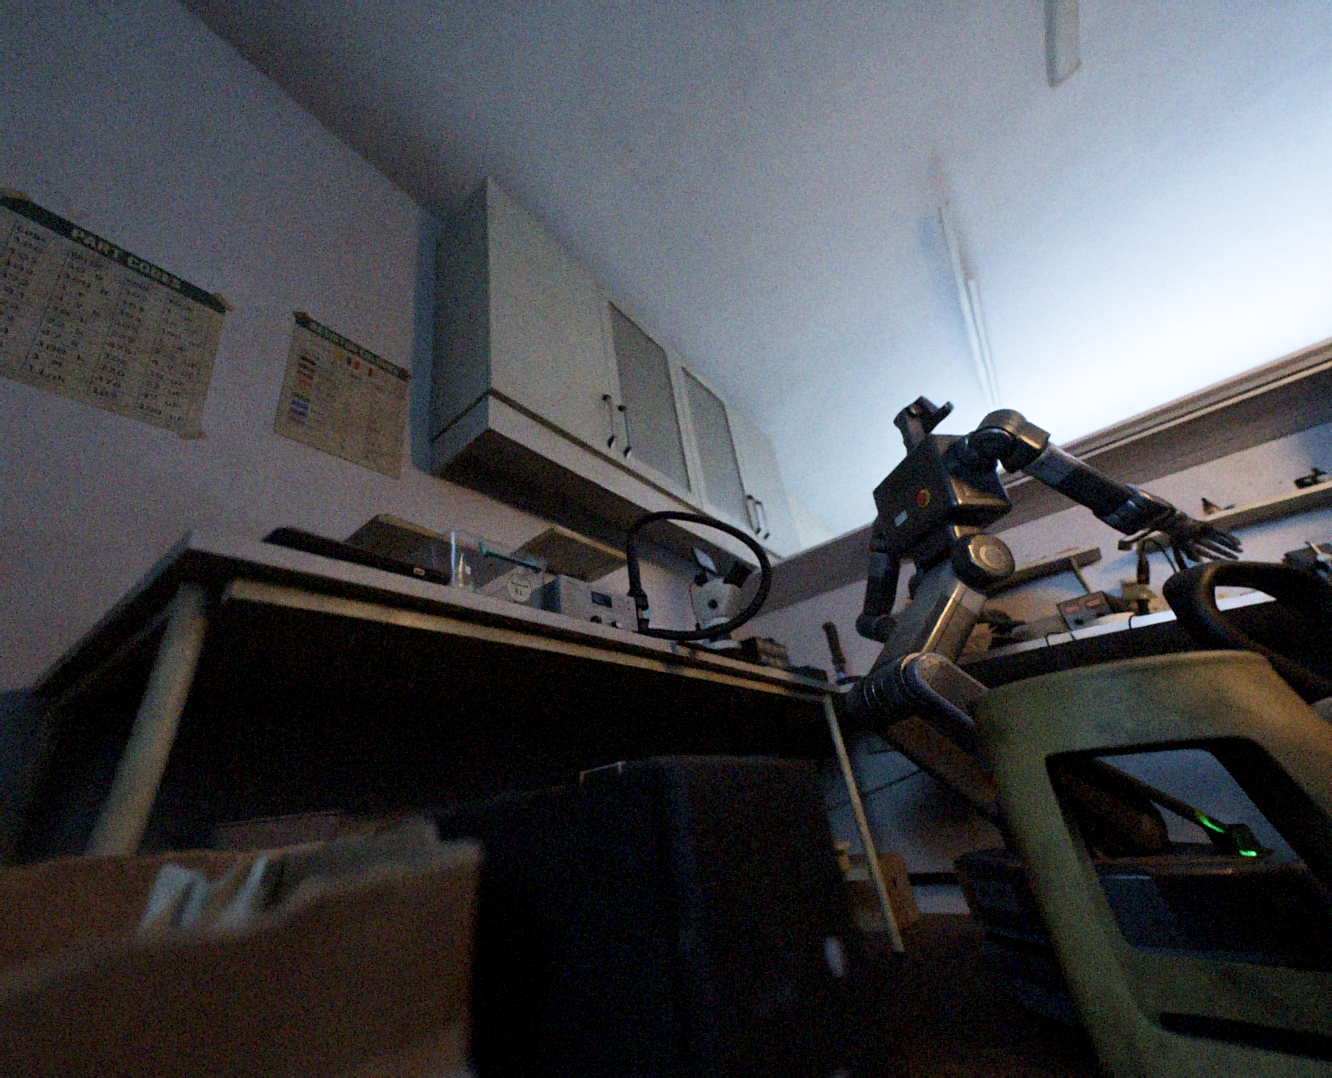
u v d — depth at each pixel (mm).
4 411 1069
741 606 2868
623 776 350
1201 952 912
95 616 1038
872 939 1829
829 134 2144
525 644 958
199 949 222
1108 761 1950
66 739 916
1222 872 943
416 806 1308
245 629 821
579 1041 321
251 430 1352
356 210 1903
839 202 2368
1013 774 709
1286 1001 762
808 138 2144
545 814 384
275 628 832
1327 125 2514
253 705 1089
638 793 339
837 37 1914
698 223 2352
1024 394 3696
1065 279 2920
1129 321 3262
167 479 1191
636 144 2076
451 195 2151
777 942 335
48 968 202
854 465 4166
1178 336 3442
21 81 1329
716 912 304
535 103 1941
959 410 3744
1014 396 3699
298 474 1392
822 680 1909
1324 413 1871
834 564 2554
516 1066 344
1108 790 1085
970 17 1943
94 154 1366
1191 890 938
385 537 1349
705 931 293
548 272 2073
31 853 905
